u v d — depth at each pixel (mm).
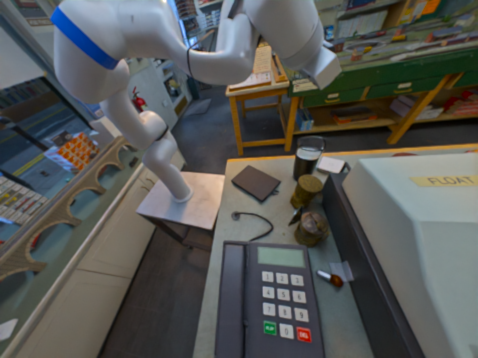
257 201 477
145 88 2364
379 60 1206
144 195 1341
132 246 1200
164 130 589
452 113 1492
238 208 473
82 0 232
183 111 3551
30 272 806
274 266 304
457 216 176
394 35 1473
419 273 177
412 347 182
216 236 427
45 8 1262
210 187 792
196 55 246
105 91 341
